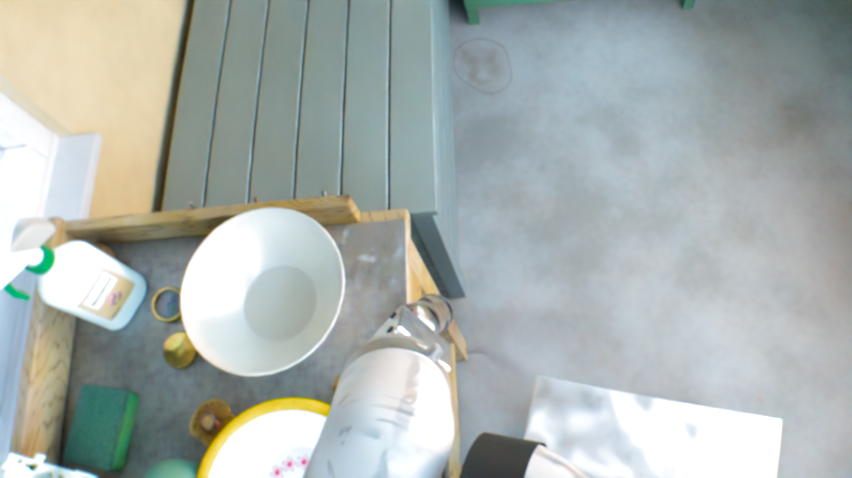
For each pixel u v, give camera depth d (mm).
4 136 851
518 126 1818
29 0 859
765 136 1781
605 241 1687
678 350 1578
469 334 1612
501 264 1675
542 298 1639
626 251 1675
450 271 1452
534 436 898
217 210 817
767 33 1906
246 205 818
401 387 391
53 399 762
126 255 858
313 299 823
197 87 1241
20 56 838
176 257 855
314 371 793
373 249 849
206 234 862
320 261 812
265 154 1180
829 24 1913
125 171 1087
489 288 1653
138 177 1127
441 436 382
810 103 1814
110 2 1062
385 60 1244
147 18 1184
